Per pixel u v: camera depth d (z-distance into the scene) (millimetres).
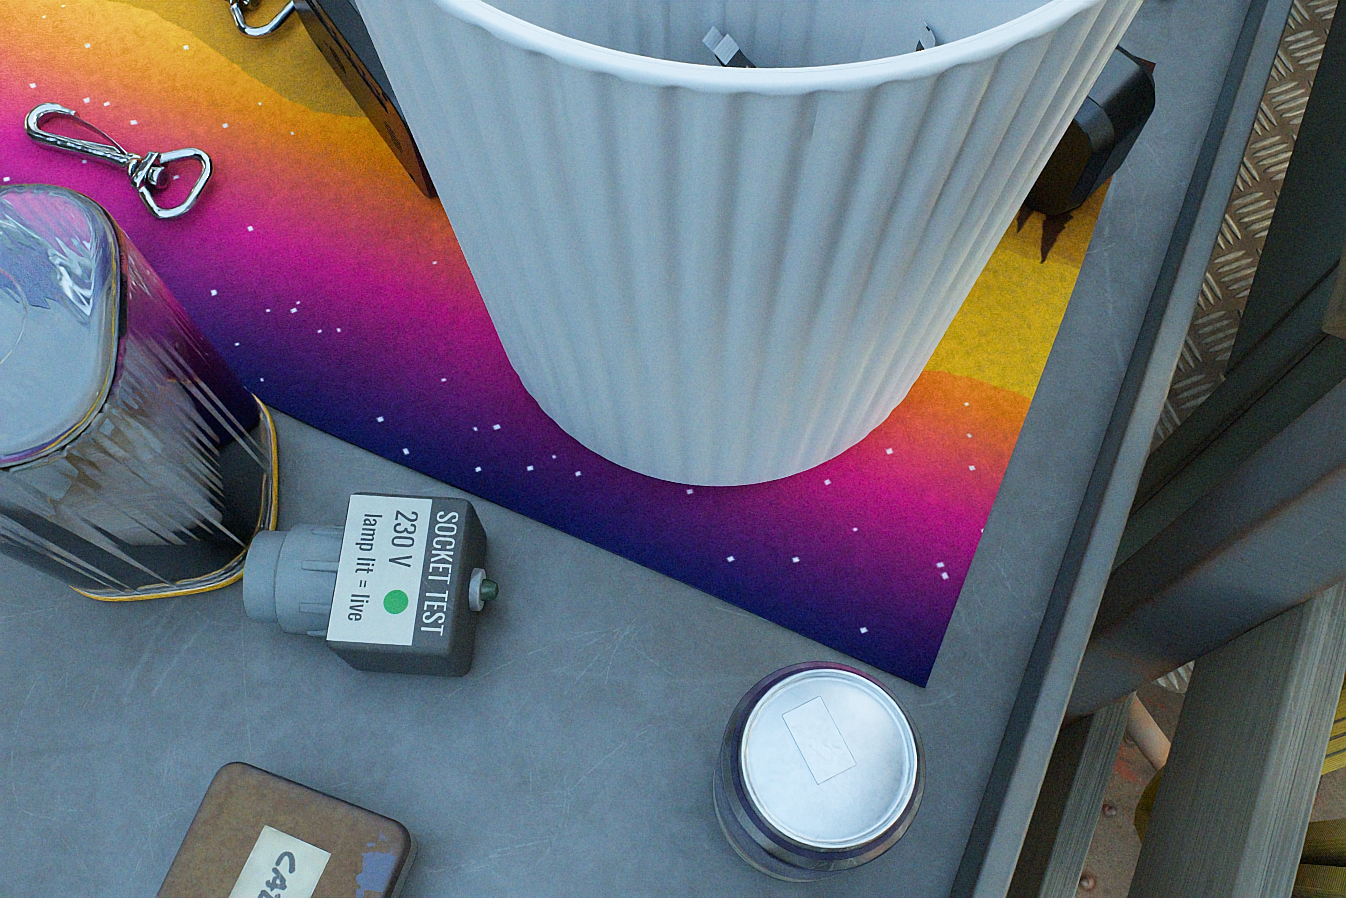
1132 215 588
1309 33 1394
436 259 576
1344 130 689
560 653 512
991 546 529
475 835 486
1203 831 596
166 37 622
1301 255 674
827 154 273
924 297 388
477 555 505
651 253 322
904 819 387
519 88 270
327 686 507
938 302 397
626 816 488
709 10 533
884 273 345
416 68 301
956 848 484
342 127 602
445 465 539
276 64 616
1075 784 863
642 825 487
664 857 483
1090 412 552
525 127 285
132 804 490
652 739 499
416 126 345
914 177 298
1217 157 553
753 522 530
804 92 249
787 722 390
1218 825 581
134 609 518
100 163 595
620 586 522
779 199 290
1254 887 536
